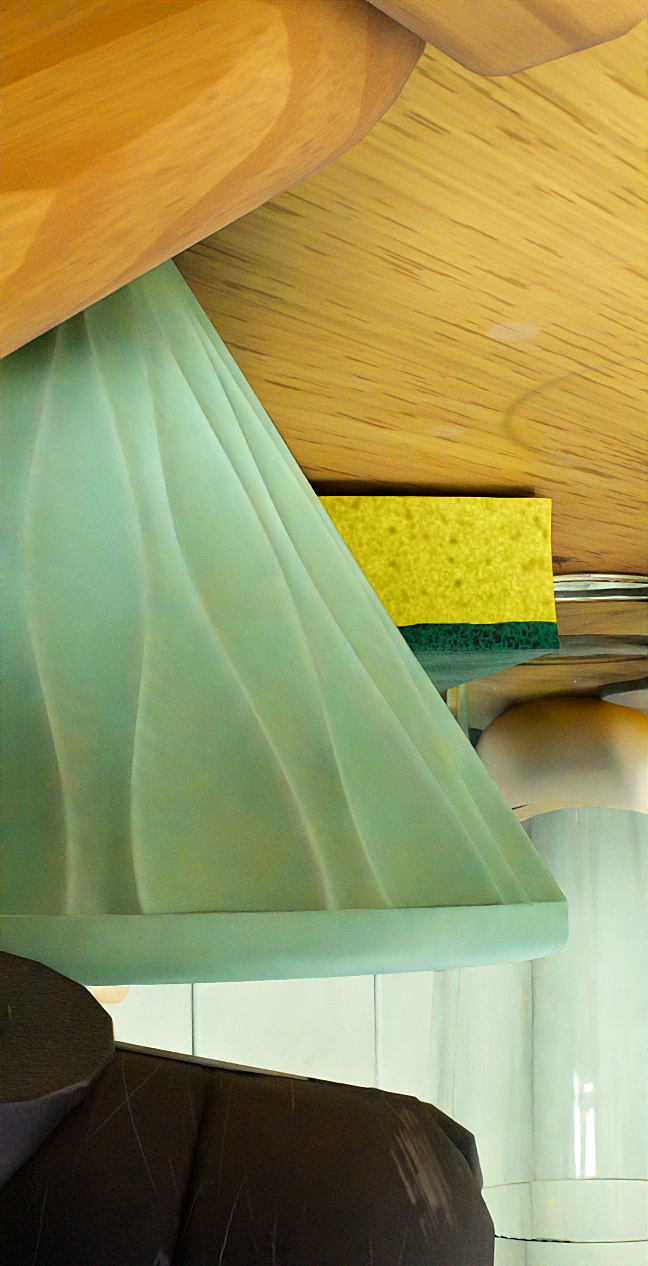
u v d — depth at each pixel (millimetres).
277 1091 108
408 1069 682
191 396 173
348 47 70
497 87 154
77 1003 114
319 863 139
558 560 384
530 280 205
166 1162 102
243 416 180
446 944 145
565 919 171
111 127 73
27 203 76
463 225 188
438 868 152
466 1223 105
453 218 186
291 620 159
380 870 144
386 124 162
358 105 73
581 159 170
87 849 133
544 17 65
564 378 246
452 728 176
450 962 146
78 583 152
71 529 156
